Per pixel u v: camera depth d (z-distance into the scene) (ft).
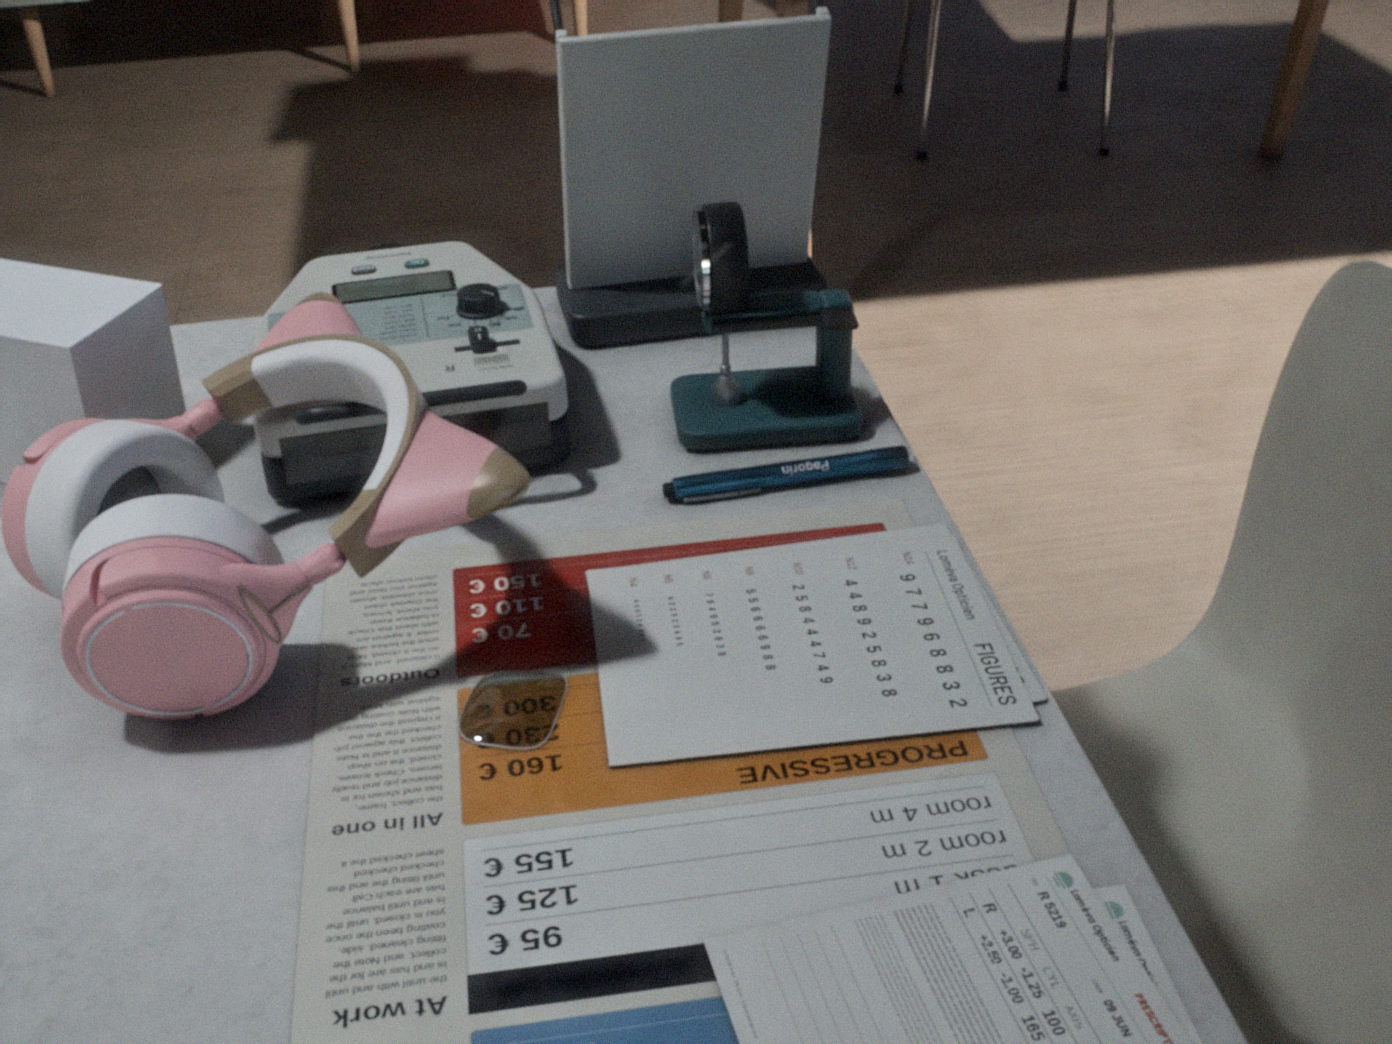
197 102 11.964
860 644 2.305
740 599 2.404
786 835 1.996
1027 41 12.705
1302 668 3.342
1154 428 7.552
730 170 3.047
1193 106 11.330
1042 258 9.203
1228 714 3.481
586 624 2.374
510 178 10.467
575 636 2.350
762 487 2.665
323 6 14.100
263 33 13.447
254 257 9.503
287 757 2.146
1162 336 8.345
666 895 1.917
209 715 2.223
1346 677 3.229
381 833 2.016
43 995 1.812
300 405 2.596
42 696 2.267
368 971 1.829
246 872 1.969
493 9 13.860
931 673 2.245
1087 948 1.823
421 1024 1.764
